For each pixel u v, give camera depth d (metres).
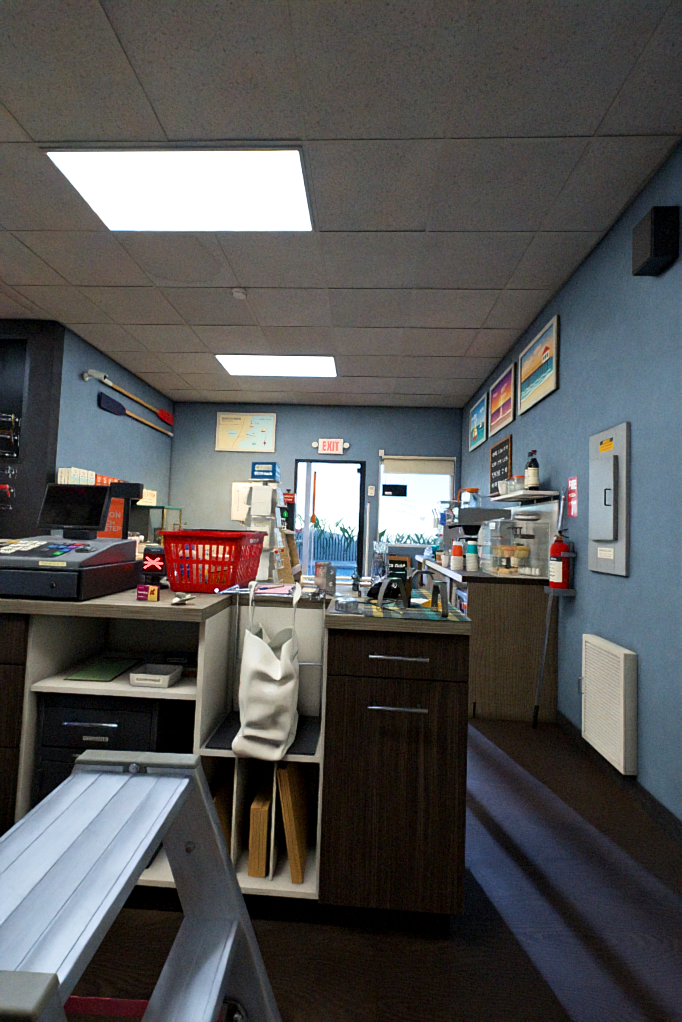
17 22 1.584
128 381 5.115
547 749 2.564
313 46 1.619
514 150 2.021
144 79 1.767
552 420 3.167
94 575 1.469
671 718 1.878
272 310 3.582
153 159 2.136
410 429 6.138
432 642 1.342
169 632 1.849
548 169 2.118
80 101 1.869
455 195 2.299
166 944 1.293
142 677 1.445
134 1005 0.747
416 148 2.034
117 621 1.862
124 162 2.161
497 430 4.370
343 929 1.362
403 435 6.139
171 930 1.338
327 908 1.377
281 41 1.611
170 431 6.259
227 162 2.136
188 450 6.288
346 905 1.317
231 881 0.760
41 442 3.852
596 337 2.599
